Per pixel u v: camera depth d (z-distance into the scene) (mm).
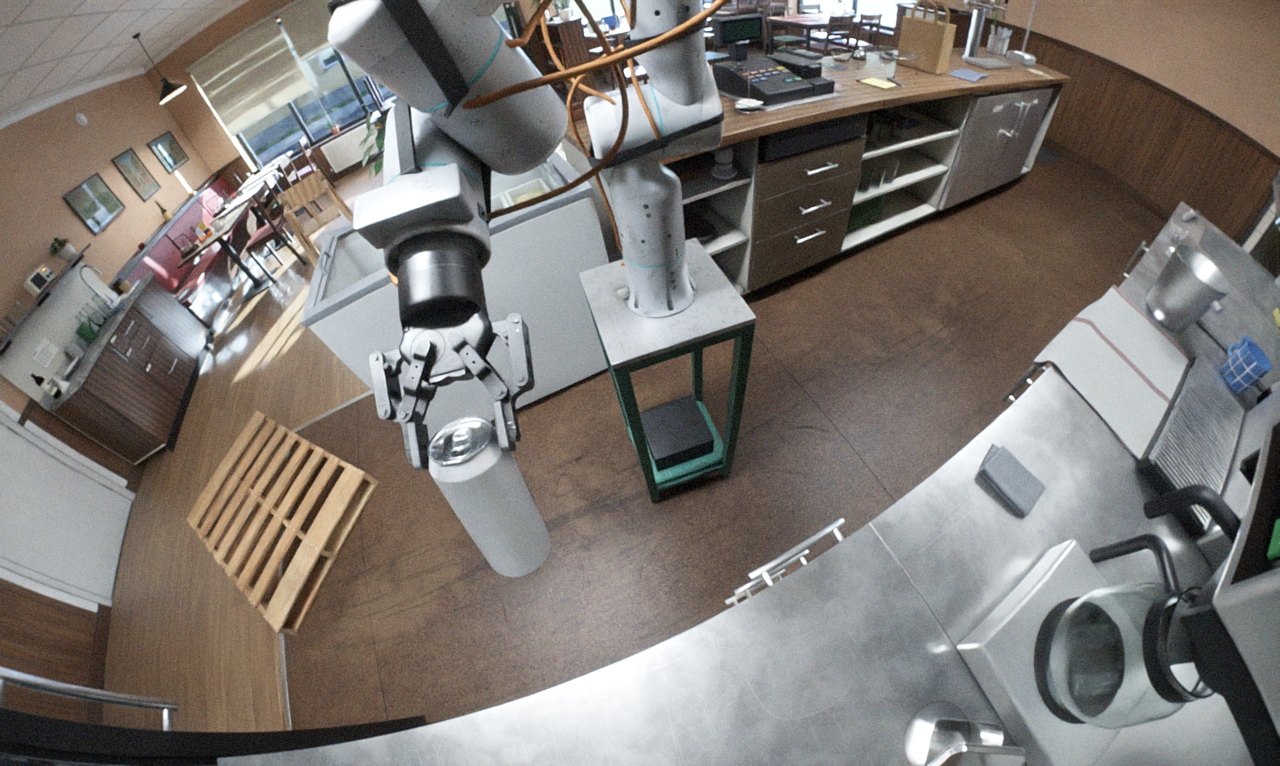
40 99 1269
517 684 1103
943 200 1910
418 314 301
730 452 1242
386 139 337
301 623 1294
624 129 369
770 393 1604
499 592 1310
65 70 1284
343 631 1271
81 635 1088
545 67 5056
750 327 784
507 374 1574
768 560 1217
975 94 1407
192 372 2585
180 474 1977
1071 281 1588
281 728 1020
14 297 1225
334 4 204
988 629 299
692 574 1242
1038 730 208
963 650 311
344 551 1491
